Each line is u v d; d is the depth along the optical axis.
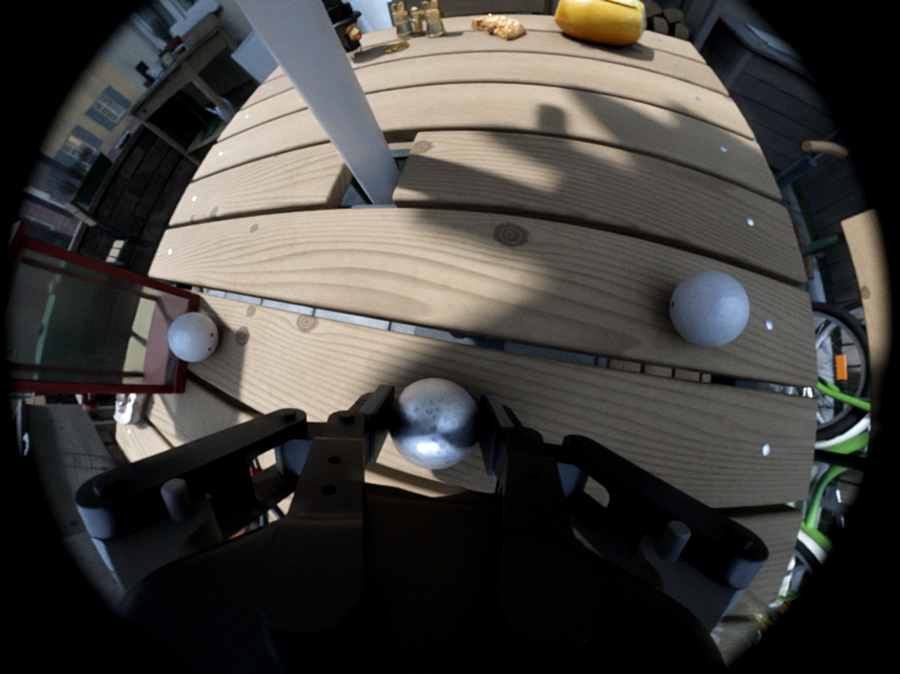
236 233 0.194
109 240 1.138
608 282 0.127
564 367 0.122
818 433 0.295
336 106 0.109
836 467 0.220
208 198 0.228
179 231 0.230
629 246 0.129
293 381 0.147
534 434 0.073
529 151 0.155
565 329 0.126
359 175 0.170
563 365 0.123
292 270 0.166
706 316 0.083
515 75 0.180
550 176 0.147
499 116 0.168
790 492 0.071
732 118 0.132
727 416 0.096
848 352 0.429
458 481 0.119
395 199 0.165
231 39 0.947
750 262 0.111
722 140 0.130
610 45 0.175
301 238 0.172
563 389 0.120
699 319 0.086
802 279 0.096
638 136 0.144
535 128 0.160
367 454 0.076
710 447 0.095
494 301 0.136
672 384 0.108
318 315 1.007
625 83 0.160
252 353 0.159
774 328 0.097
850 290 0.429
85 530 0.209
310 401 0.142
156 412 0.173
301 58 0.077
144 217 1.399
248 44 0.520
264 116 0.252
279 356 0.153
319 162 0.191
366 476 0.127
